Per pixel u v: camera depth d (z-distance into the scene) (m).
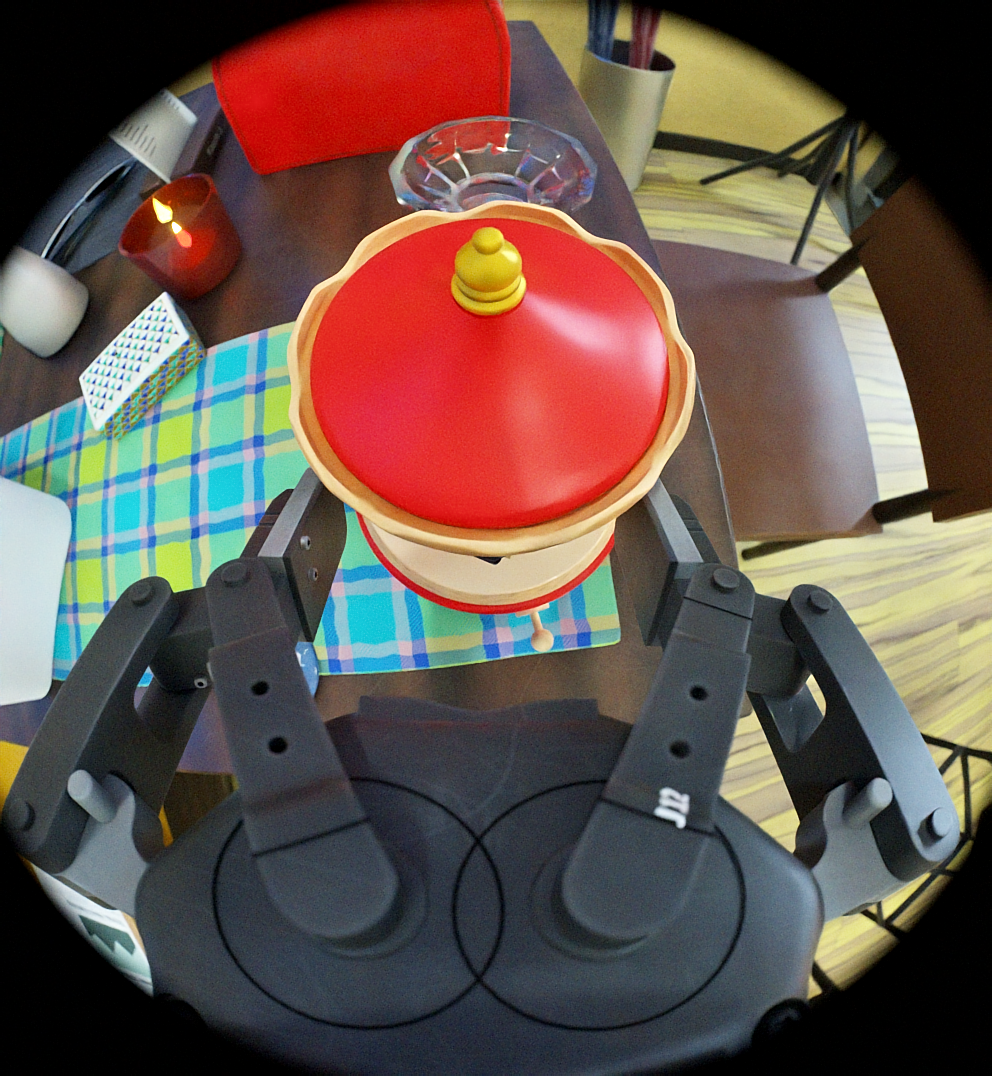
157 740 0.069
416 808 0.052
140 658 0.066
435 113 0.244
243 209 0.274
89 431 0.252
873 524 0.535
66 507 0.238
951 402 0.376
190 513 0.245
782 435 0.548
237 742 0.050
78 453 0.250
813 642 0.071
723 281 0.575
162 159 0.241
